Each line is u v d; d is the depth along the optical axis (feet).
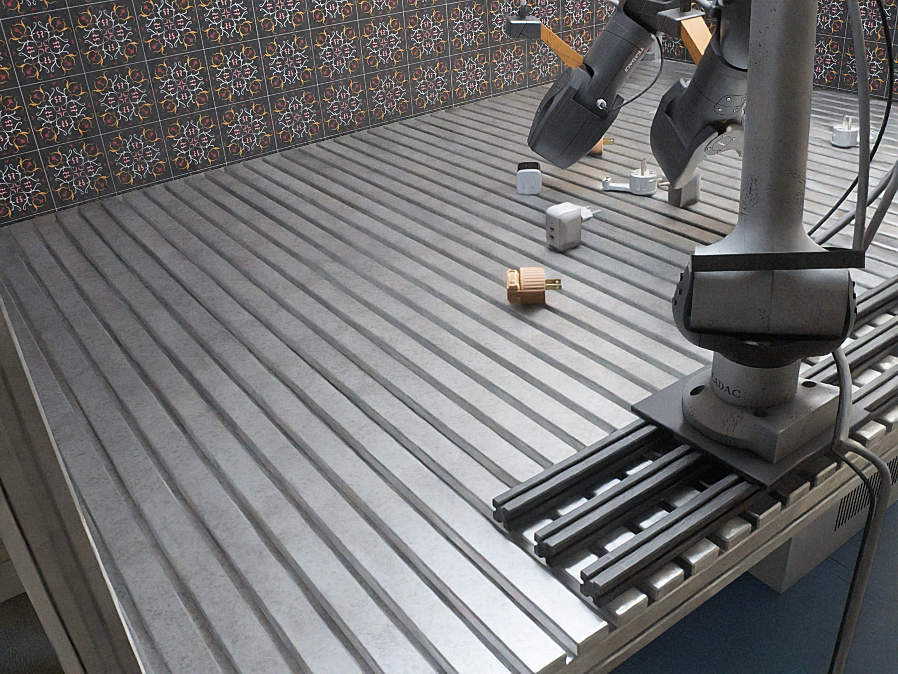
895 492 4.973
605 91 3.663
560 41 3.673
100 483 2.235
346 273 3.286
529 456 2.264
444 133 4.868
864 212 1.831
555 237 3.295
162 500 2.156
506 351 2.687
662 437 2.202
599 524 1.899
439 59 5.172
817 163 4.019
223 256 3.577
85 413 2.548
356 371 2.645
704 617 4.399
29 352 2.907
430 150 4.600
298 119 4.773
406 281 3.185
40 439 0.864
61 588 0.942
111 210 4.137
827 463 2.097
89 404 2.584
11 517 0.876
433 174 4.244
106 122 4.165
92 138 4.154
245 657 1.700
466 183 4.093
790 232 1.915
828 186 3.746
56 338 2.985
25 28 3.792
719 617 4.391
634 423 2.194
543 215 3.665
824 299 1.879
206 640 1.795
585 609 1.751
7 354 0.812
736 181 3.873
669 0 3.462
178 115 4.365
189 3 4.184
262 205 4.030
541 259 3.281
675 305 2.054
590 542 1.905
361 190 4.112
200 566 1.938
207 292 3.227
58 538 0.933
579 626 1.713
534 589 1.810
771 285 1.901
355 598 1.823
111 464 2.371
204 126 4.469
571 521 1.898
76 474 2.276
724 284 1.933
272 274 3.328
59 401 2.611
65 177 4.146
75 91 4.024
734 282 1.929
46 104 3.969
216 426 2.434
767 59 1.876
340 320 2.950
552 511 2.033
